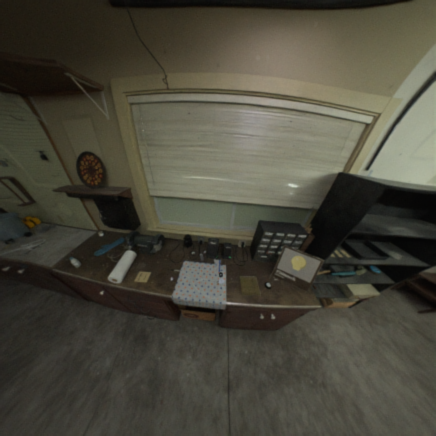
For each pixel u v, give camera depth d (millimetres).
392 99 534
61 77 470
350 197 689
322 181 866
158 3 422
